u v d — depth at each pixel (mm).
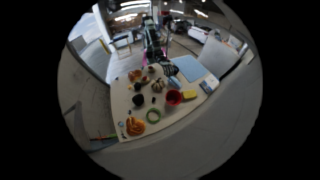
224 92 235
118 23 1948
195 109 386
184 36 4020
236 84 165
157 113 381
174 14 8481
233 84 199
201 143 71
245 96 65
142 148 148
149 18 351
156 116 370
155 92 466
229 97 147
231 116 71
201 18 4795
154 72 577
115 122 326
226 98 164
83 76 565
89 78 716
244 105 53
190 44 3026
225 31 3369
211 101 290
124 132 295
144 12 1935
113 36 2124
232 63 454
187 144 93
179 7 6257
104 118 766
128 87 471
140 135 296
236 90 132
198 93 455
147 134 302
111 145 210
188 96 408
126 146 188
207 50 754
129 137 280
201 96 439
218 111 139
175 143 121
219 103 183
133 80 492
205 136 84
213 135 69
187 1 4168
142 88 484
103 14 1035
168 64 335
